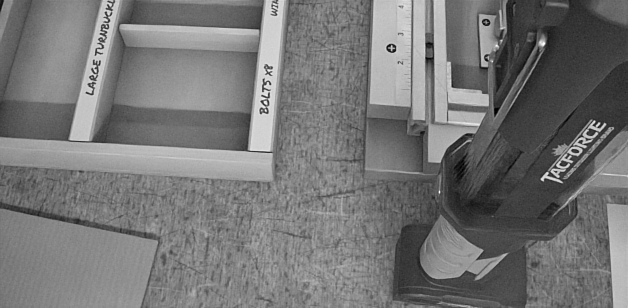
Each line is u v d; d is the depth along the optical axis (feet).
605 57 0.548
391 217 1.590
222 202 1.598
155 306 1.492
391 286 1.521
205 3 1.812
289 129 1.681
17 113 1.665
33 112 1.667
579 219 1.594
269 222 1.580
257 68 1.615
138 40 1.717
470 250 1.144
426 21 1.685
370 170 1.578
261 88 1.592
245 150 1.633
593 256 1.556
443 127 1.544
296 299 1.506
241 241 1.559
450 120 1.540
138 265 1.517
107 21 1.665
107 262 1.518
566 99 0.620
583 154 0.756
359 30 1.806
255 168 1.544
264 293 1.510
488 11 1.771
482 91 1.668
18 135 1.639
